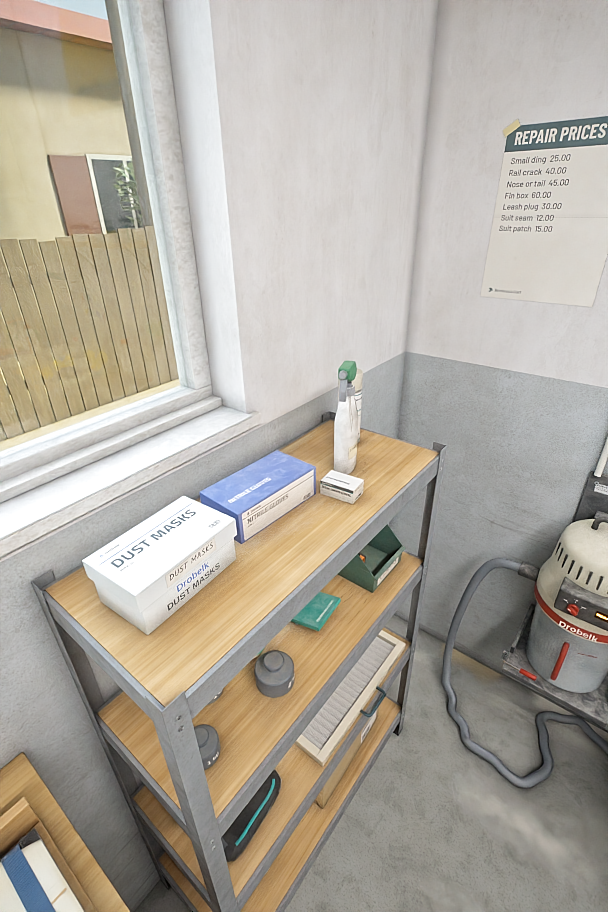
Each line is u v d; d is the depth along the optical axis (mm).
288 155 925
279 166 915
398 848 1427
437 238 1394
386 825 1480
